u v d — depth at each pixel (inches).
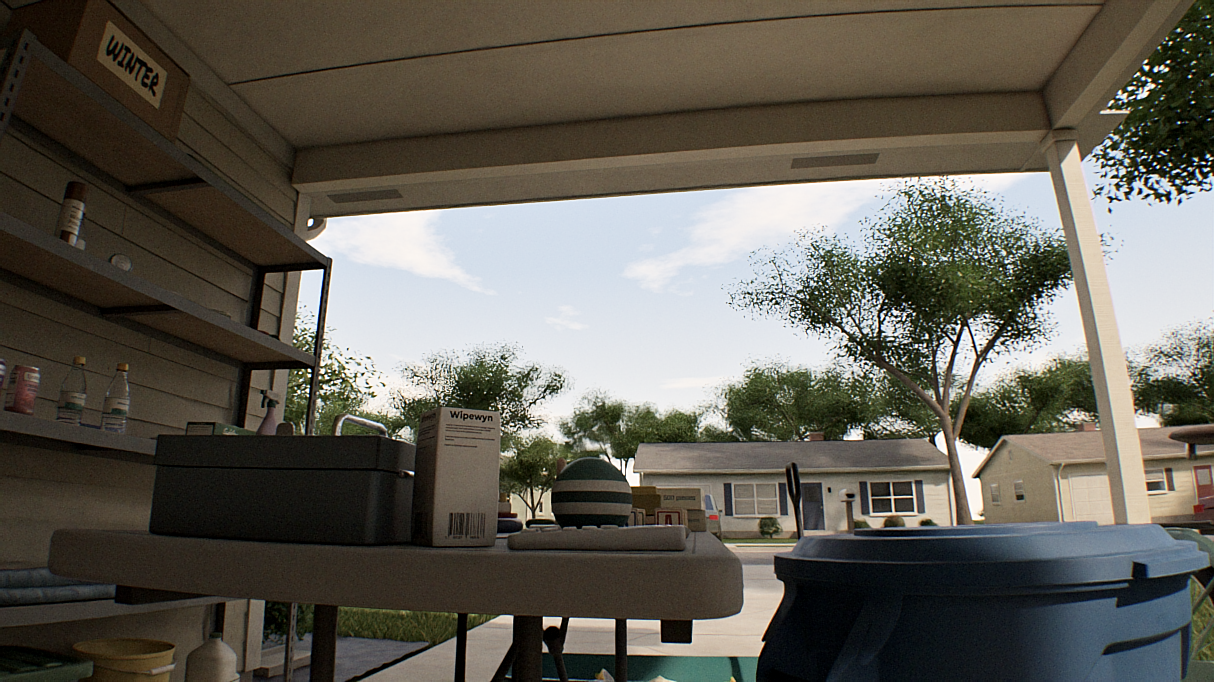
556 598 18.26
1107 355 90.63
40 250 61.46
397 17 91.56
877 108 107.33
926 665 28.56
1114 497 87.47
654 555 18.56
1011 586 27.03
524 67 102.23
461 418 23.29
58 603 57.05
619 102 110.75
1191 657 58.08
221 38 94.54
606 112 113.52
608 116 114.65
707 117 112.09
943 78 102.07
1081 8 84.27
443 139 119.94
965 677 27.47
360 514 21.90
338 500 22.16
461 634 34.65
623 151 113.01
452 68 102.50
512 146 117.04
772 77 103.73
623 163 115.06
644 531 21.26
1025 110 102.87
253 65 100.90
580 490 27.58
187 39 94.34
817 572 33.62
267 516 22.43
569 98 109.81
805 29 92.95
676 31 93.70
